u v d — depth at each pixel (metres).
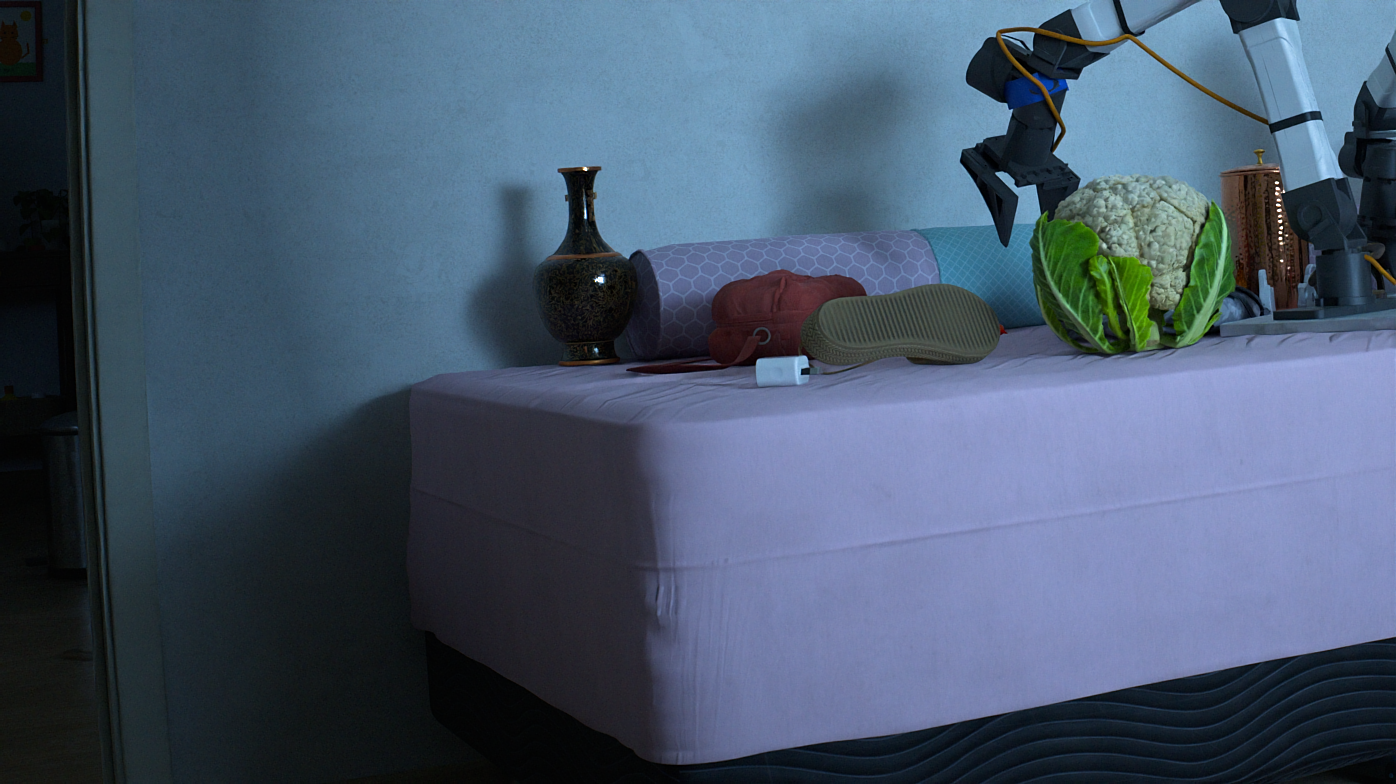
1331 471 2.111
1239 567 2.041
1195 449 2.027
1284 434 2.085
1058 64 2.545
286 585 2.468
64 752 2.934
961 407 1.900
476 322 2.628
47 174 6.708
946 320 2.169
